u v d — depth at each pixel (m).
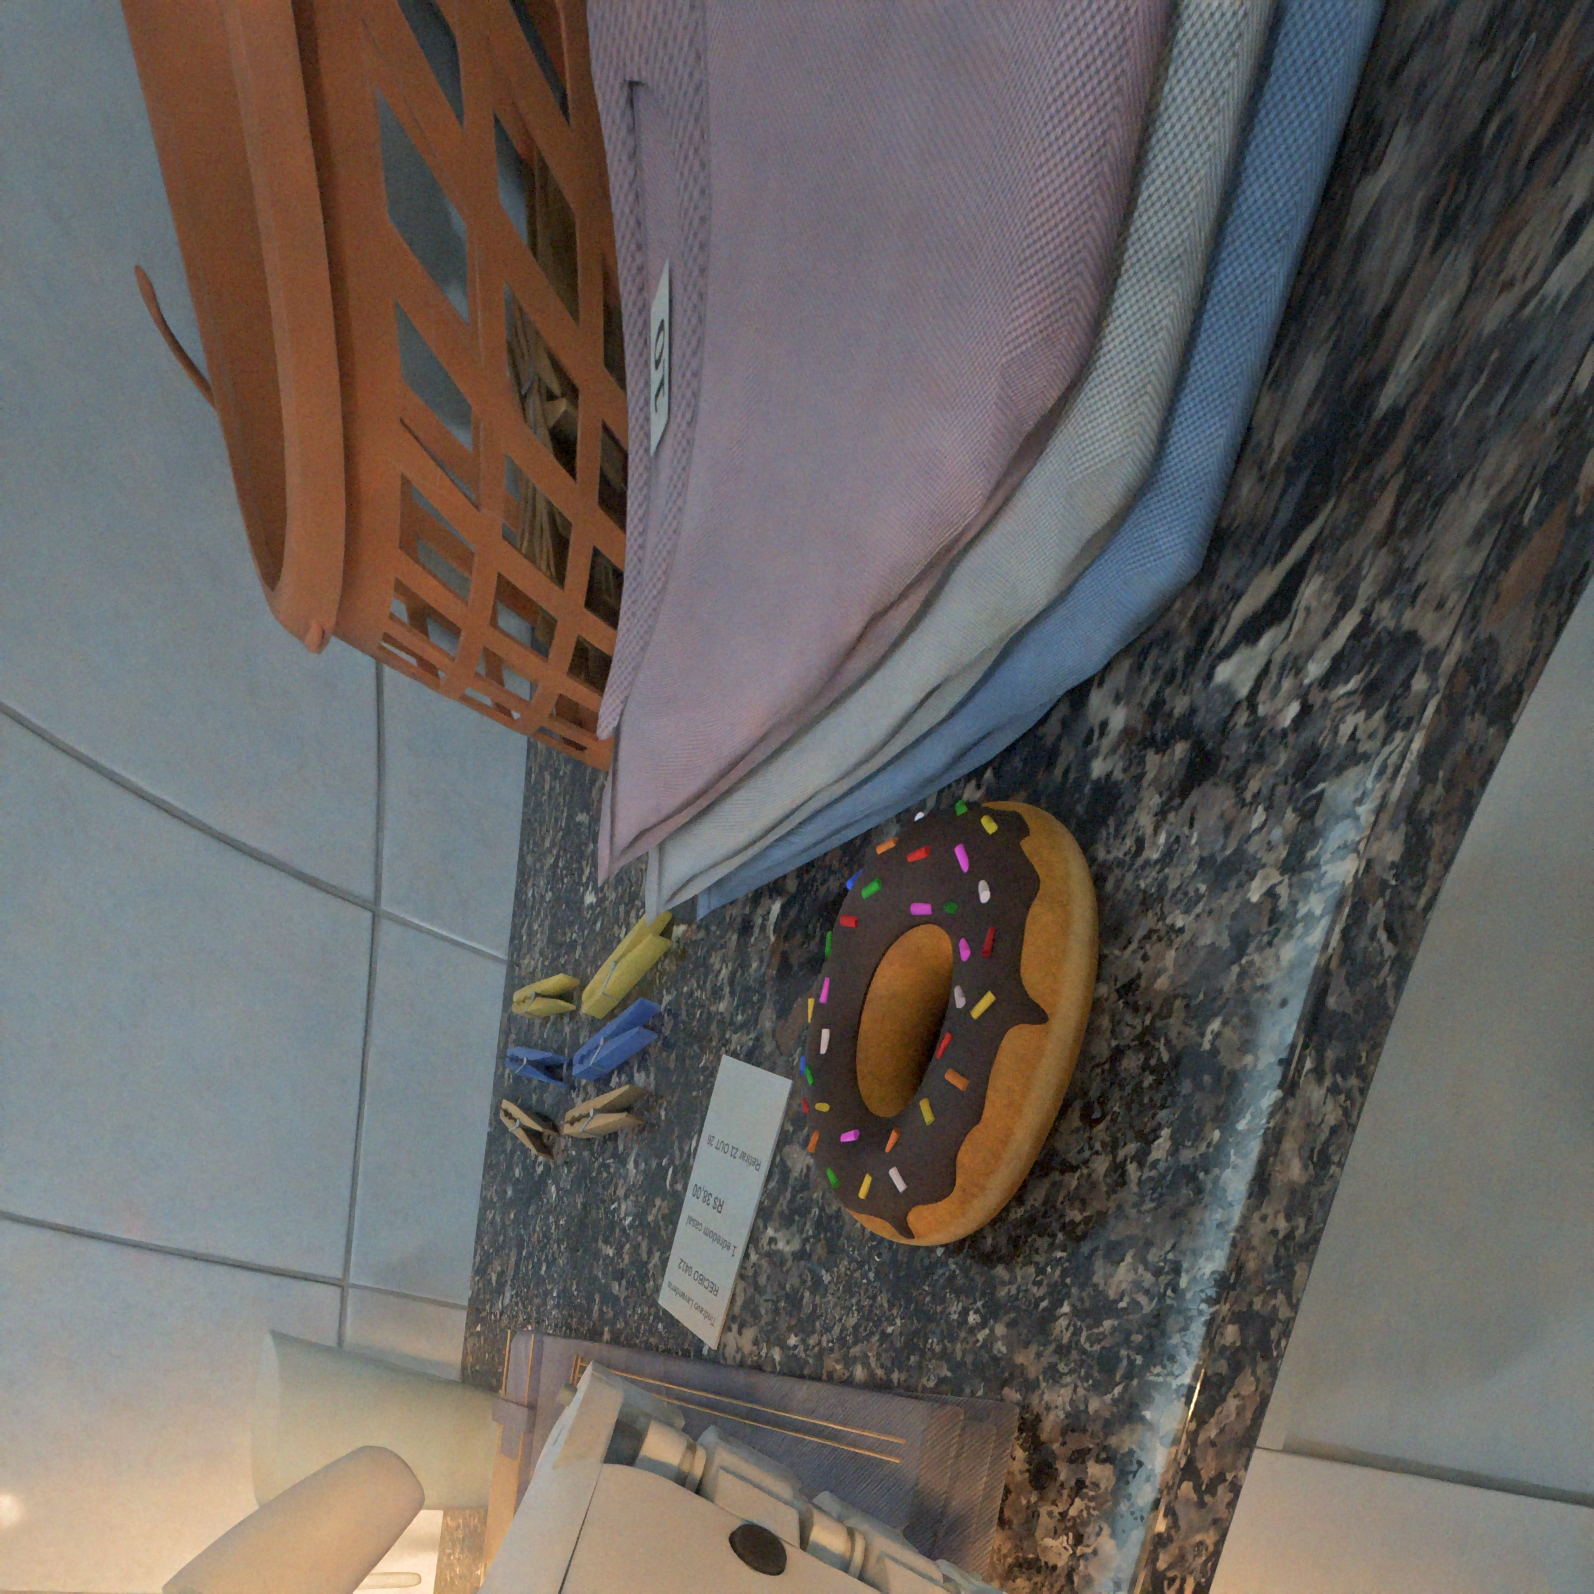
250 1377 0.640
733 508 0.323
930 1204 0.282
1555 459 0.214
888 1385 0.336
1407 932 0.235
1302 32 0.241
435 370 0.581
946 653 0.269
